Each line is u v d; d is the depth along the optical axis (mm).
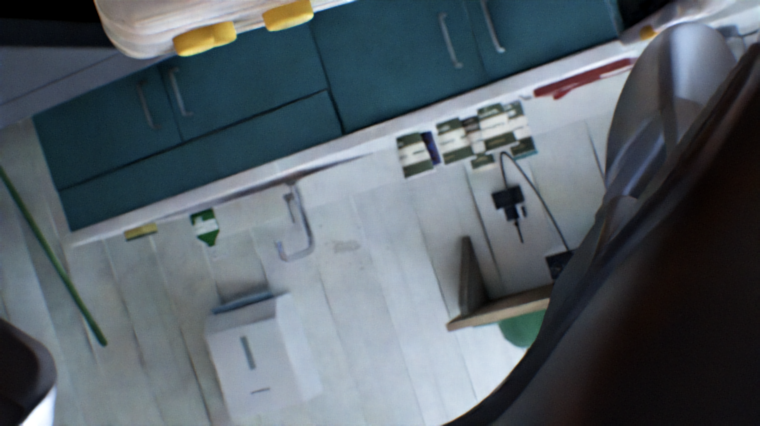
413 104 2434
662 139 150
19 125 3661
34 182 3670
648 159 154
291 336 3248
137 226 2959
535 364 57
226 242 3399
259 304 3271
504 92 2336
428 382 3191
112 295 3606
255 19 195
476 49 2358
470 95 2368
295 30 2524
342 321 3275
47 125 2851
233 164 2645
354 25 2463
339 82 2499
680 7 527
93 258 3616
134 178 2768
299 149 2567
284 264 3329
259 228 3346
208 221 3253
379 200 3169
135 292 3567
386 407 3258
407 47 2420
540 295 2827
